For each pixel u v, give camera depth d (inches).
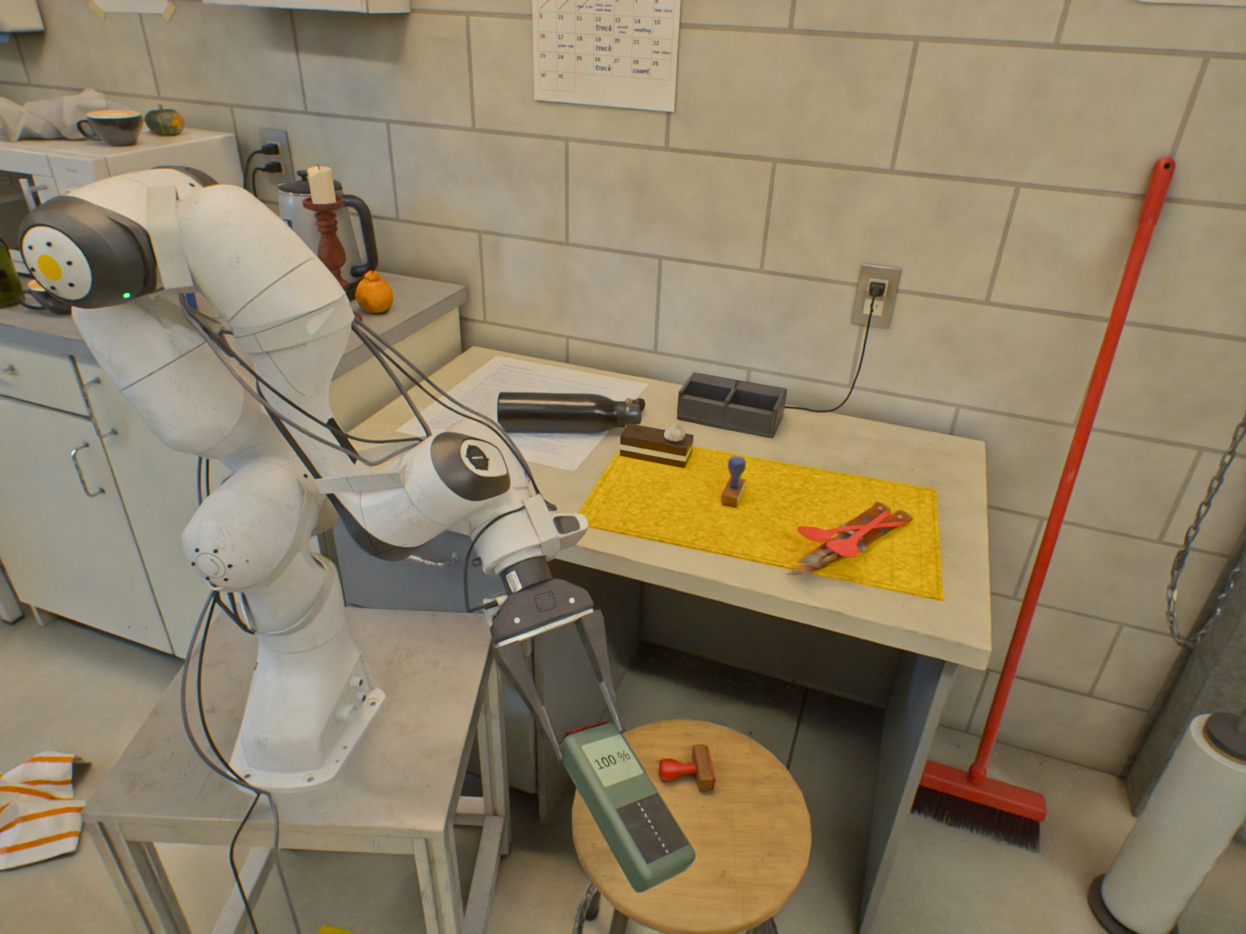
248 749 39.68
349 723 42.75
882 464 56.45
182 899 58.28
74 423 62.78
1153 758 65.39
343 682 41.66
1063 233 52.60
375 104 65.38
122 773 40.11
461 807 59.44
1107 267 52.63
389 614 50.85
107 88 73.98
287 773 39.93
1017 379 57.90
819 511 50.74
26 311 60.62
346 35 63.48
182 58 69.70
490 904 54.06
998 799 63.04
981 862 63.07
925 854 63.49
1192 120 47.54
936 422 61.46
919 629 41.78
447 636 49.33
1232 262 50.12
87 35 72.03
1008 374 57.96
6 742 69.45
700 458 55.95
